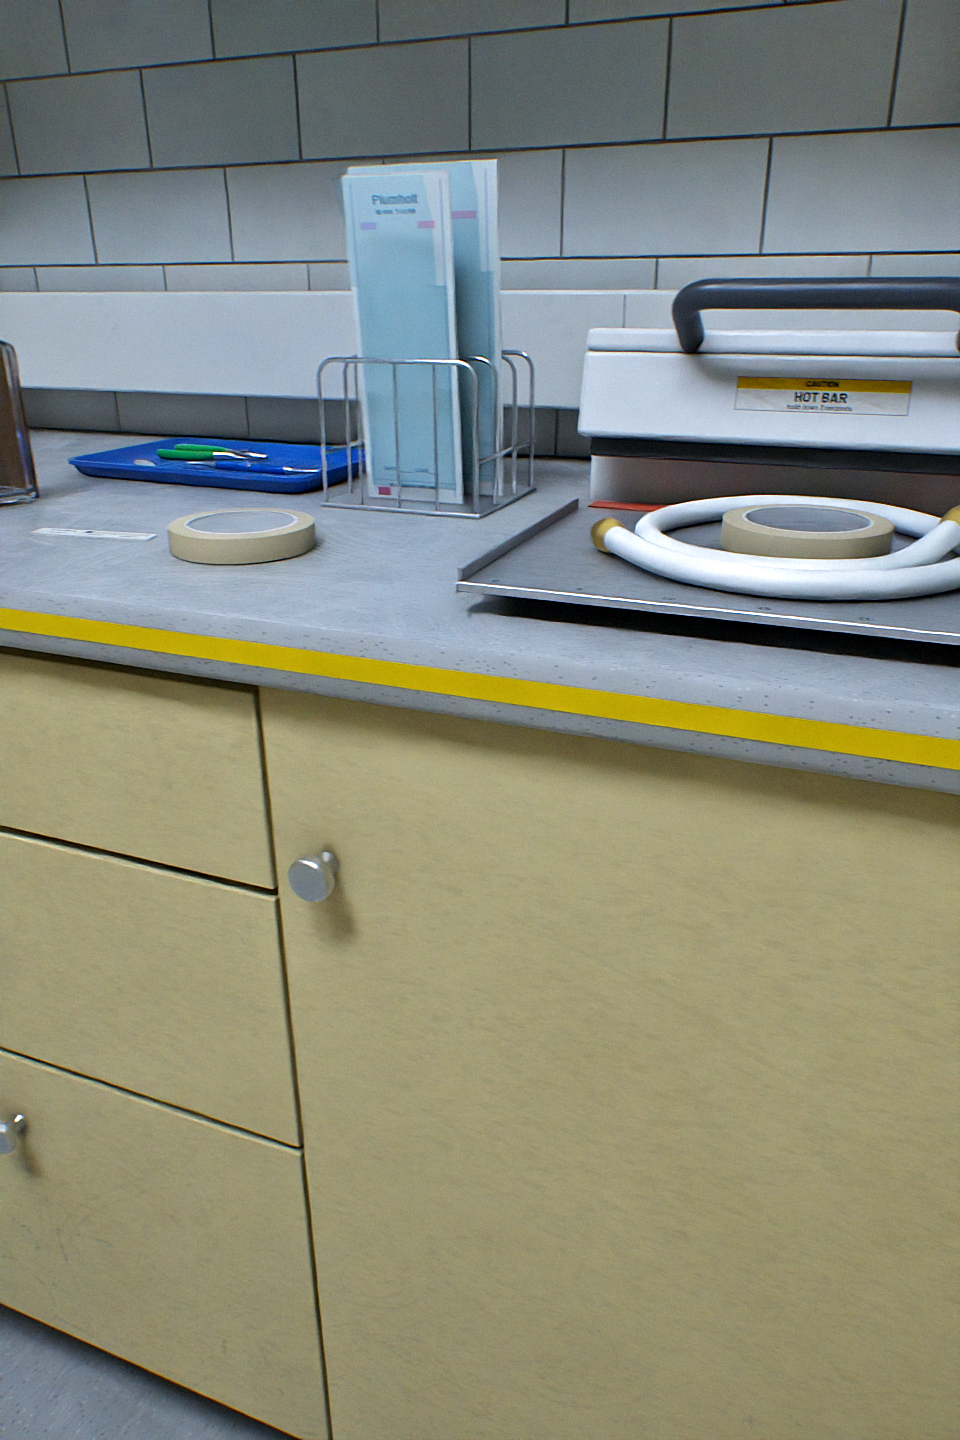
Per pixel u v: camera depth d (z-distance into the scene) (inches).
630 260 40.01
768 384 26.76
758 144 36.91
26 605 25.40
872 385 25.86
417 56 40.20
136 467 38.54
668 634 21.78
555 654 20.63
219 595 24.70
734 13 35.72
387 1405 33.69
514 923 24.12
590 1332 28.51
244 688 24.83
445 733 22.85
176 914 28.56
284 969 27.96
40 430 53.42
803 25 35.10
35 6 45.47
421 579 25.95
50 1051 33.45
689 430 27.68
